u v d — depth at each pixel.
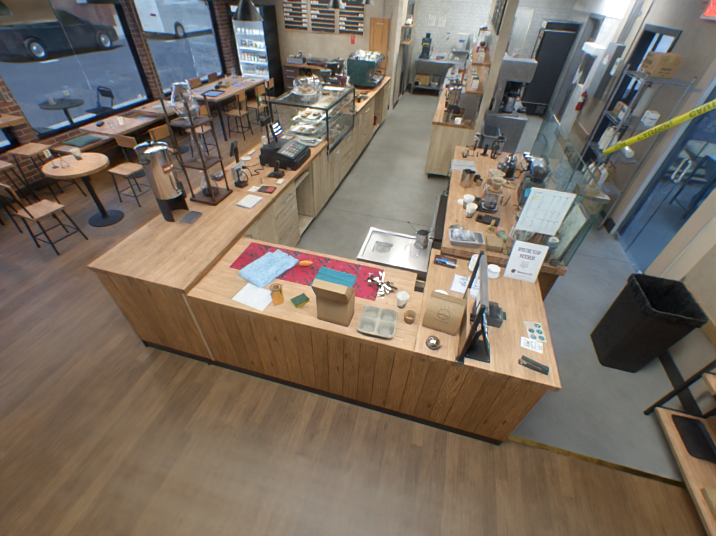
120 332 2.885
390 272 2.339
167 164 2.349
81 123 5.061
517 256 2.280
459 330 1.970
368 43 7.601
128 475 2.073
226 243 2.426
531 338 1.948
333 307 1.868
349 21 7.415
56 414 2.334
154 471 2.096
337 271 2.310
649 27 4.493
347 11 7.292
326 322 1.971
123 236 3.923
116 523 1.891
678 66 3.406
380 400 2.312
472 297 2.186
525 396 1.844
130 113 5.710
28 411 2.341
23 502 1.945
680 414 2.398
